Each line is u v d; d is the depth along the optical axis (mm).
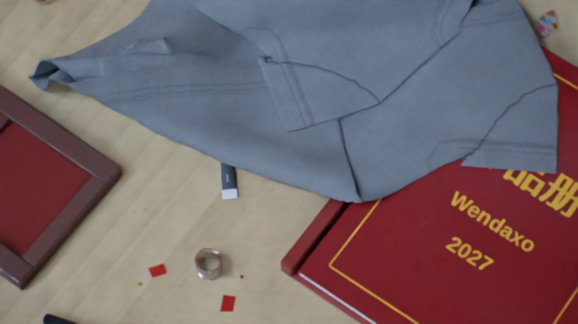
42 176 1166
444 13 1227
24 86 1216
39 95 1212
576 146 1159
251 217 1158
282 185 1171
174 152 1186
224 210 1161
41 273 1135
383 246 1118
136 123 1199
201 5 1211
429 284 1103
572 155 1155
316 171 1148
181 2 1239
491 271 1108
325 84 1207
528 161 1150
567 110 1175
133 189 1170
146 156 1184
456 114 1170
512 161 1150
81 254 1143
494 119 1168
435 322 1088
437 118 1168
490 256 1114
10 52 1232
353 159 1162
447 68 1192
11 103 1191
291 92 1204
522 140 1159
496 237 1121
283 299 1124
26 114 1186
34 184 1162
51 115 1203
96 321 1116
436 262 1112
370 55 1222
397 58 1221
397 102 1187
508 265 1110
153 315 1118
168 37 1182
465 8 1227
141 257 1141
